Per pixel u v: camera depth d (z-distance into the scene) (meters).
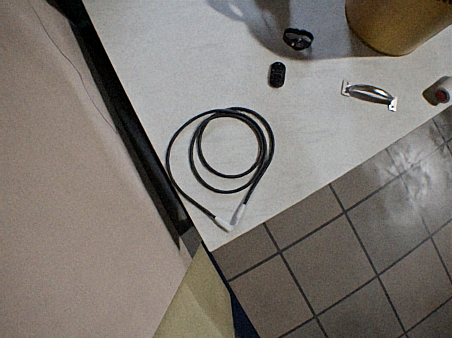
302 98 0.703
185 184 0.671
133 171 0.723
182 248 0.803
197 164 0.677
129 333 0.282
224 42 0.716
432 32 0.586
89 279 0.270
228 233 0.661
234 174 0.677
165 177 1.262
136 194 0.635
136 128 1.168
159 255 0.554
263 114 0.695
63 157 0.358
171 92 0.697
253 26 0.723
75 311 0.220
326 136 0.693
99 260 0.313
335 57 0.719
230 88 0.701
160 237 0.638
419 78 0.720
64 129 0.407
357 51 0.723
